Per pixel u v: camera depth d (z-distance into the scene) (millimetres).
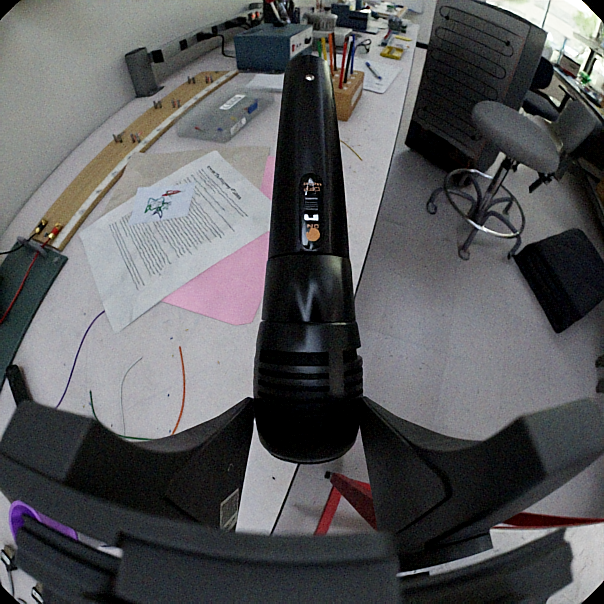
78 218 416
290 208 128
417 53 3105
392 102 600
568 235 1245
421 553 53
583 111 649
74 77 445
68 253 397
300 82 132
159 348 327
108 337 332
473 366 1128
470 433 1000
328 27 787
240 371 317
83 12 335
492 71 953
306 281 122
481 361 1136
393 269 1344
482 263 1369
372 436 114
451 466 51
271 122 541
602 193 1418
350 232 403
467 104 1195
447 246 1412
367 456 121
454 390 1085
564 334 1177
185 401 300
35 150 448
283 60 655
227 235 398
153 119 559
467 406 1052
